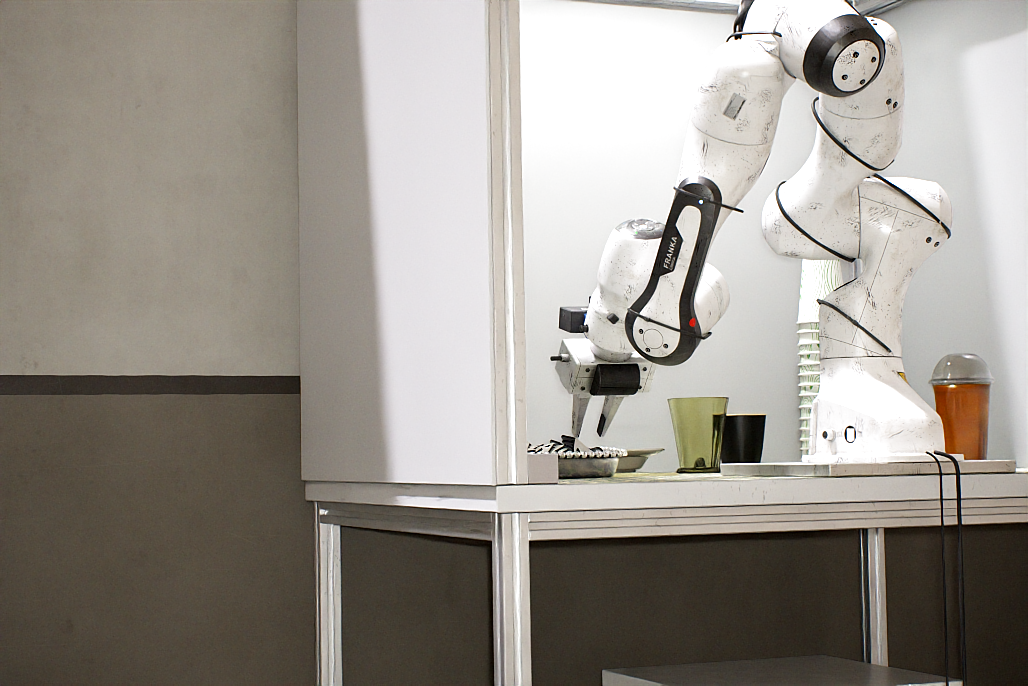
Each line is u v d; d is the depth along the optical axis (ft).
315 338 9.221
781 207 8.128
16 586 9.051
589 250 10.148
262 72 9.727
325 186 9.075
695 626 10.563
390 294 8.114
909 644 11.147
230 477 9.519
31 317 9.163
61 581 9.140
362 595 9.767
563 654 10.217
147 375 9.379
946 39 10.117
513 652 6.989
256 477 9.575
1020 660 11.474
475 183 7.147
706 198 7.474
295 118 9.785
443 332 7.473
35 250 9.191
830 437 8.015
